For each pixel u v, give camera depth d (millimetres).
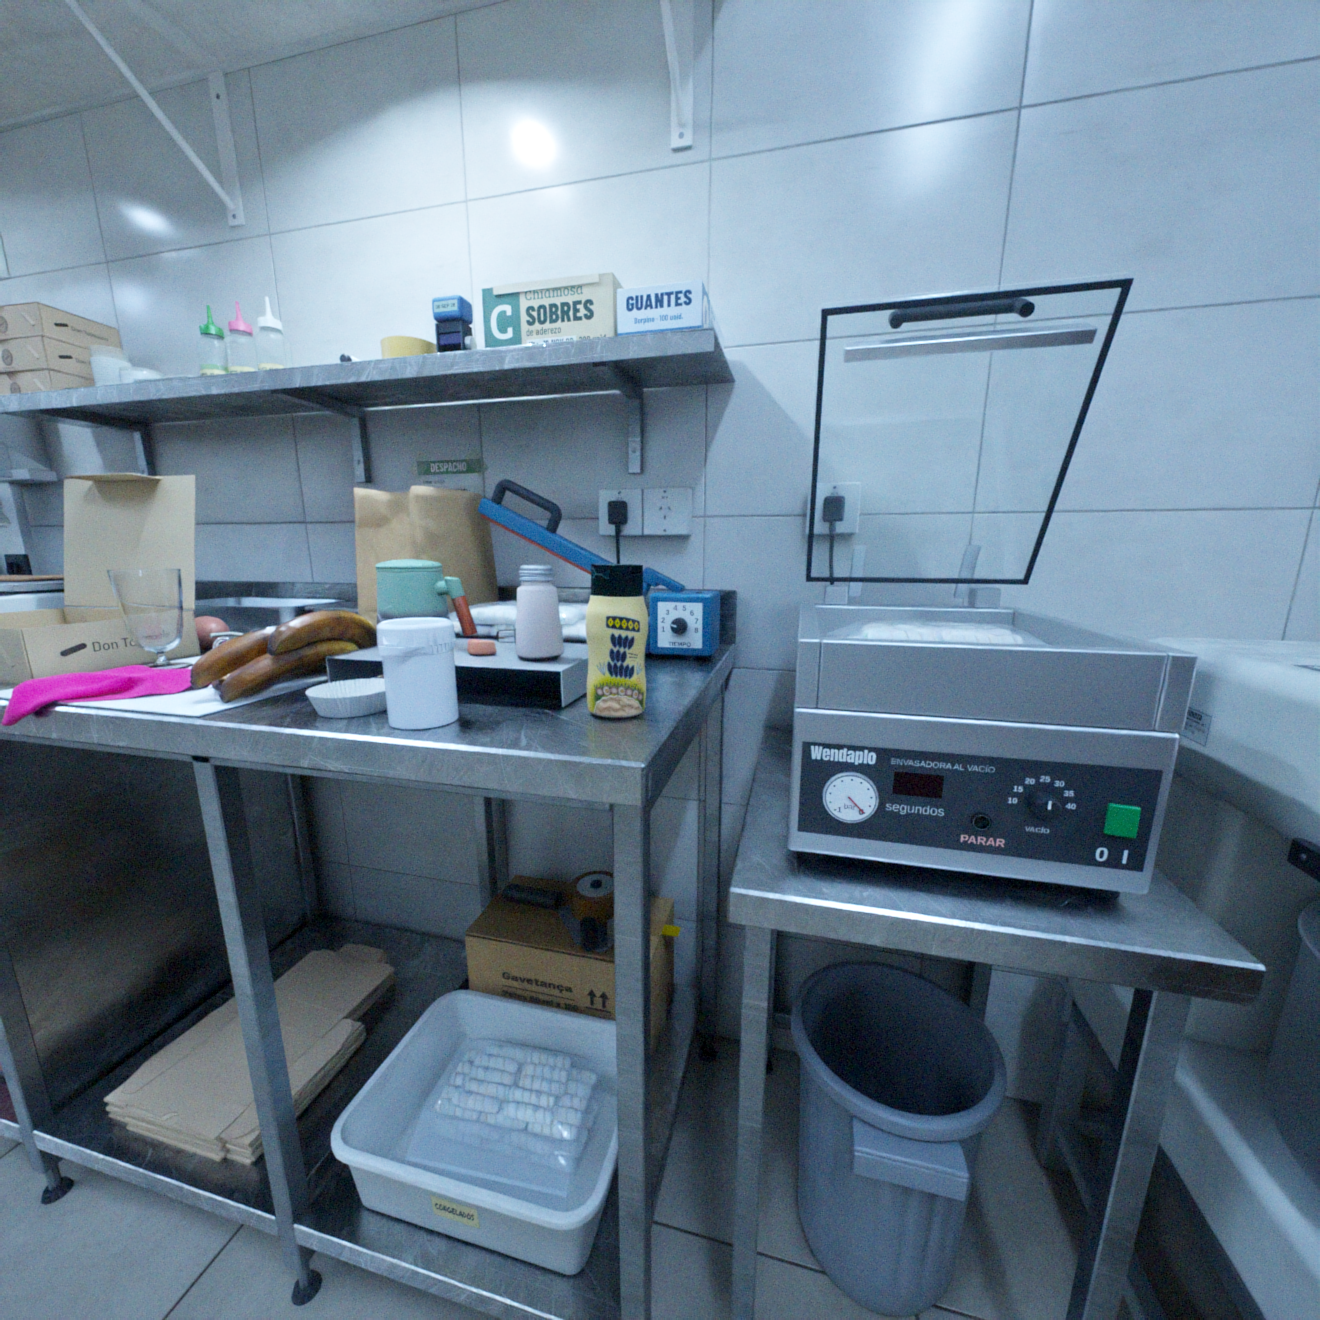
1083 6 773
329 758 536
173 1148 881
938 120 838
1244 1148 587
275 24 1003
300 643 646
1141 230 806
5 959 865
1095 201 812
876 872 588
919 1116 699
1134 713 493
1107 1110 1078
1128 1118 553
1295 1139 536
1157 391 838
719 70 892
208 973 1184
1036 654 503
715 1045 1241
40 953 914
